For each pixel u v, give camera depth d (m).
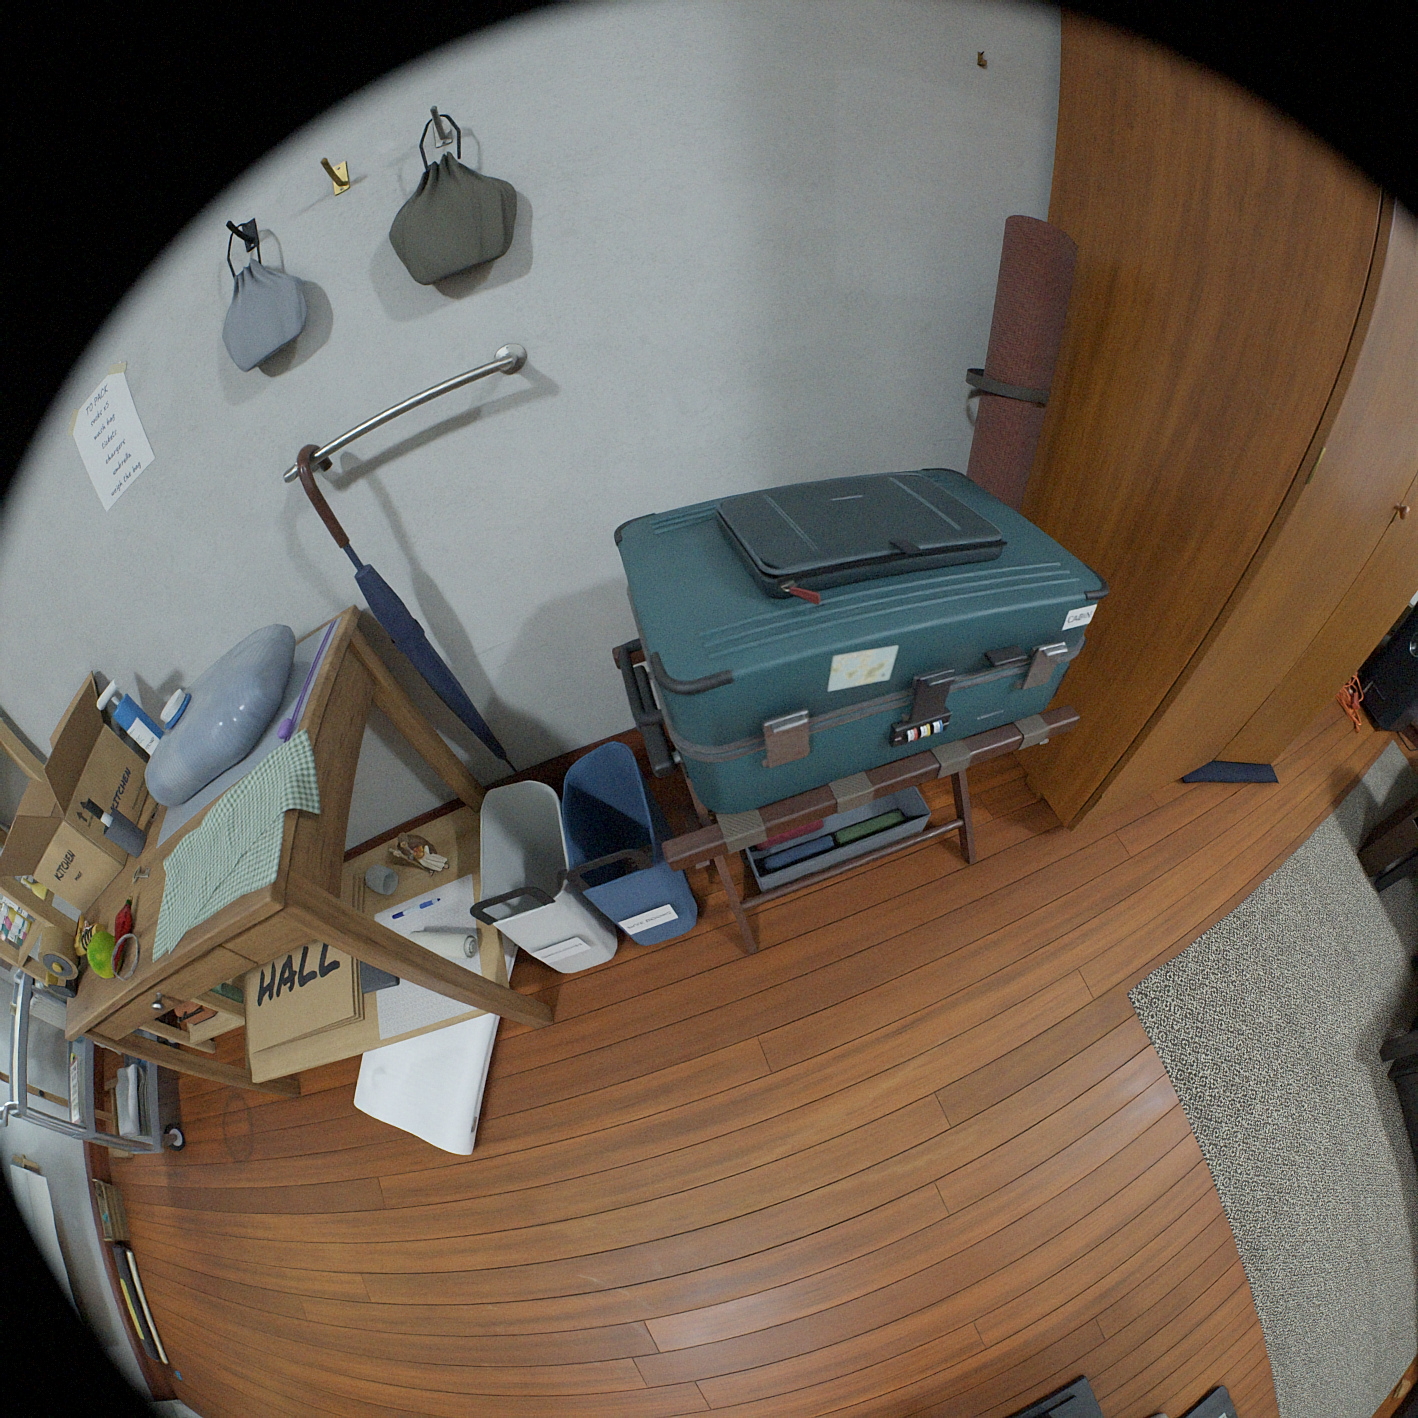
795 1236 0.770
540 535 0.672
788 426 0.675
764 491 0.536
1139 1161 0.794
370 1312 0.551
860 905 1.102
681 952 1.052
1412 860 0.883
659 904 0.889
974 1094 0.899
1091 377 0.523
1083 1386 0.525
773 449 0.705
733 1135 0.870
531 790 0.904
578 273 0.344
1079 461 0.653
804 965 1.038
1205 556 0.528
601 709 1.050
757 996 1.007
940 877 1.132
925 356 0.609
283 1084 0.762
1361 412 0.208
